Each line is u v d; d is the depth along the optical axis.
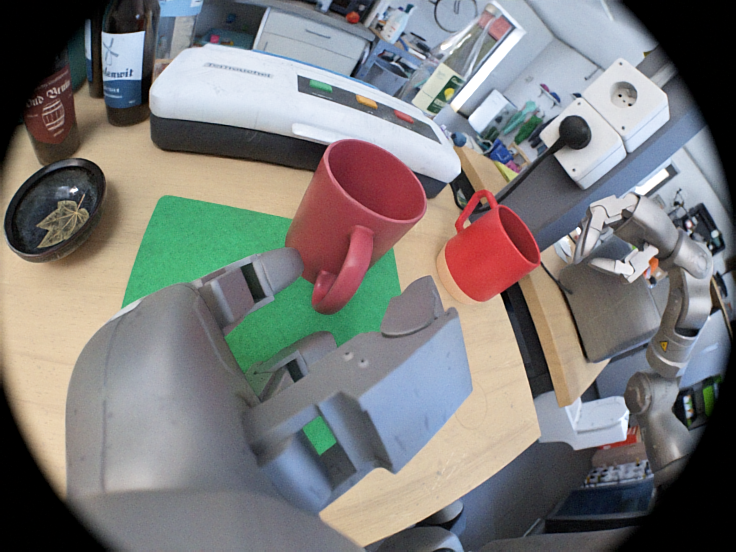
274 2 0.810
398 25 1.029
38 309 0.102
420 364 0.055
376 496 0.164
